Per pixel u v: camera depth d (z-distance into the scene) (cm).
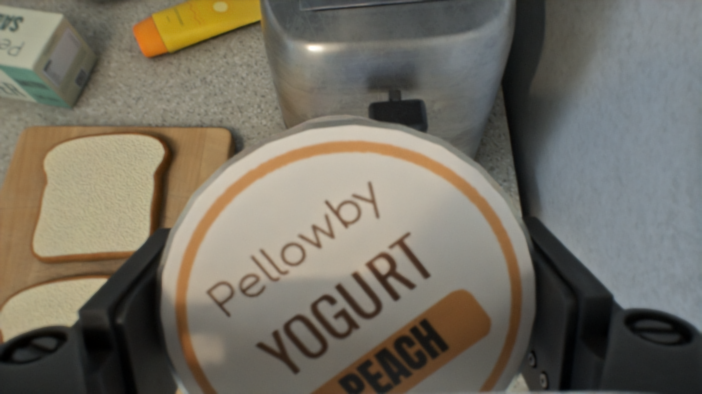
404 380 10.0
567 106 37.1
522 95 47.8
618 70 29.5
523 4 46.8
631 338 7.5
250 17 50.9
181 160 44.1
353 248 9.4
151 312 9.7
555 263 9.4
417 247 9.5
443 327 9.8
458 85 29.4
